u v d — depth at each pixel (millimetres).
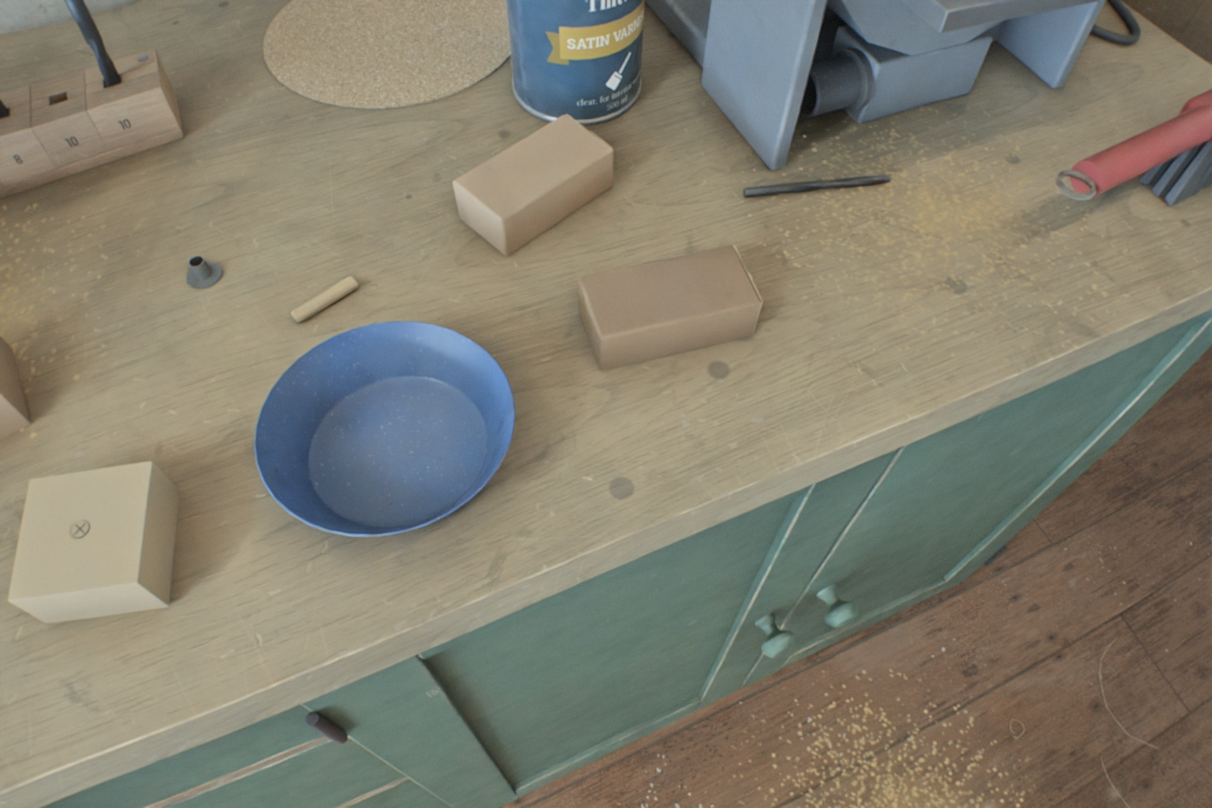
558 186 454
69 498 338
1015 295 455
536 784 970
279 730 489
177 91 542
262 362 417
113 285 444
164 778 474
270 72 553
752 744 1129
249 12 596
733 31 488
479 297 445
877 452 428
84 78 484
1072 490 1364
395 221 475
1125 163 423
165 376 410
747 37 477
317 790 641
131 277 447
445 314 437
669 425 402
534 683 612
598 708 799
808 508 525
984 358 430
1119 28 621
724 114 537
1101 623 1236
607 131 525
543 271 457
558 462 388
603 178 482
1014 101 556
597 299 407
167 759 450
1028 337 438
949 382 420
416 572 356
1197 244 485
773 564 606
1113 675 1189
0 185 475
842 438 400
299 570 355
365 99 534
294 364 379
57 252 457
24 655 329
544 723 744
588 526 370
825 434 401
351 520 366
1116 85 575
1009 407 565
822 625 991
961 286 457
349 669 349
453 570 357
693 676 889
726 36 498
